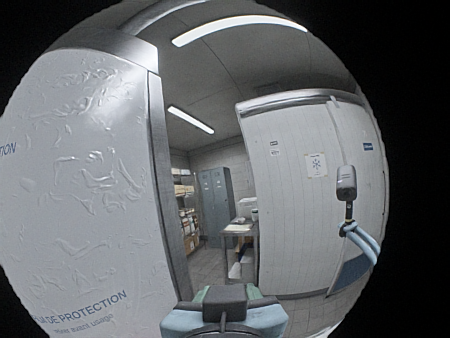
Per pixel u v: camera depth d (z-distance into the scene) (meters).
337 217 0.709
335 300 0.375
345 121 0.479
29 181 0.087
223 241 1.476
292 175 0.979
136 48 0.236
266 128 1.061
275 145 1.038
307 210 0.911
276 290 1.053
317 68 0.483
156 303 0.217
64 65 0.087
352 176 0.130
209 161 3.487
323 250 0.784
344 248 0.571
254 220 1.591
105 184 0.187
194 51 0.723
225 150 3.218
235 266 1.737
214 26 0.394
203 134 2.730
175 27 0.434
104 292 0.146
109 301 0.146
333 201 0.742
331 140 0.692
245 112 1.112
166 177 0.303
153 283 0.225
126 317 0.156
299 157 0.923
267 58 0.702
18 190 0.069
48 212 0.109
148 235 0.240
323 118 0.696
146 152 0.261
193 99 1.486
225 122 2.247
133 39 0.220
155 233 0.254
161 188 0.287
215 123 2.261
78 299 0.107
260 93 1.200
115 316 0.141
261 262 1.171
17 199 0.067
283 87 1.119
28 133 0.076
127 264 0.193
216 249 3.007
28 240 0.073
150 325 0.186
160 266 0.248
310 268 0.851
